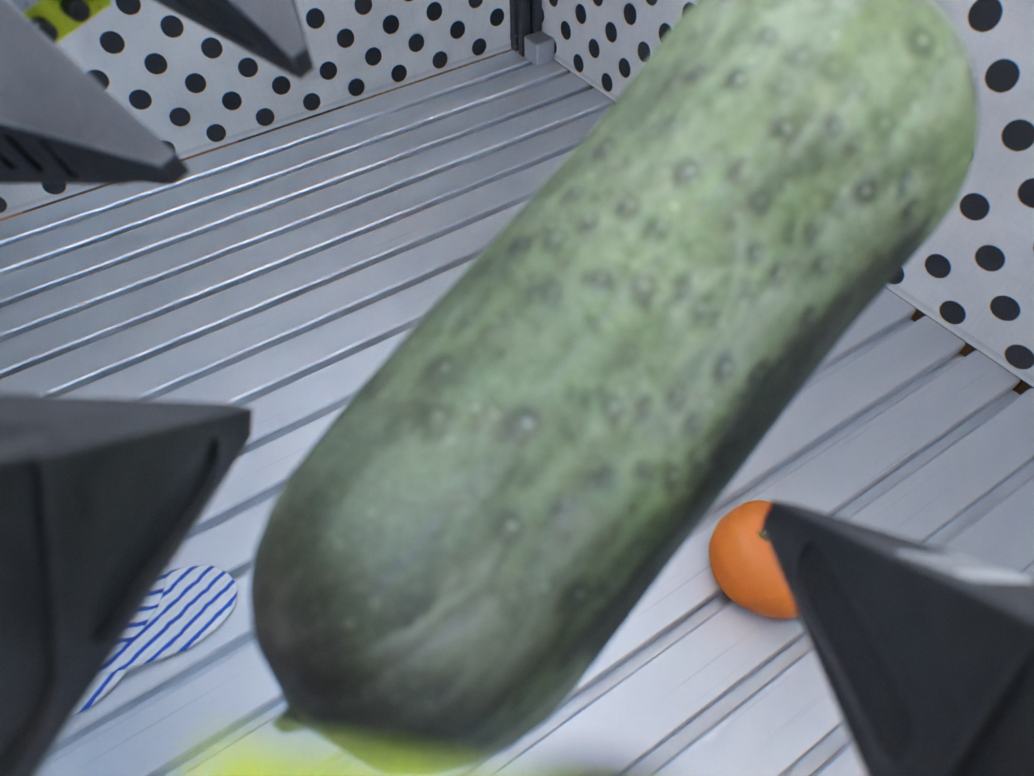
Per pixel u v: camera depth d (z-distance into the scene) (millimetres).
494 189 689
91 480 58
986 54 440
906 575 73
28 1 164
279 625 82
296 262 630
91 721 389
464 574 78
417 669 77
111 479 62
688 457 88
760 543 392
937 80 91
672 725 375
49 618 57
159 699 395
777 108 89
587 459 82
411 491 81
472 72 841
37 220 683
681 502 90
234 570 444
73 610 59
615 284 85
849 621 82
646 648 413
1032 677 57
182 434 76
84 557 60
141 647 409
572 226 91
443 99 803
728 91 92
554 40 835
